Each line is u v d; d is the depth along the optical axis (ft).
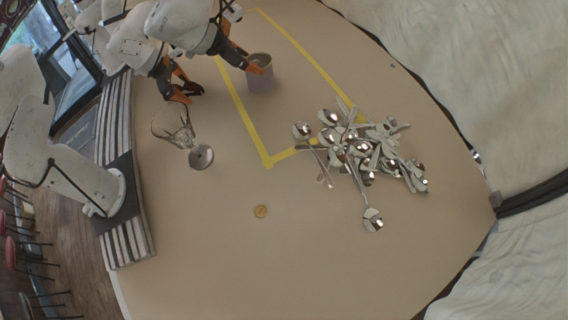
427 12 1.220
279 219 1.318
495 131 1.189
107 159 1.359
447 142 1.540
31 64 0.301
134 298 1.058
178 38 0.866
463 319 0.638
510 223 1.033
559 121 0.405
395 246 1.225
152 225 1.289
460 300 0.853
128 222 1.162
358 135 1.499
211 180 1.423
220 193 1.386
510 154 1.049
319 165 1.390
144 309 1.033
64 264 2.914
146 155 1.511
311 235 1.276
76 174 0.777
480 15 0.746
